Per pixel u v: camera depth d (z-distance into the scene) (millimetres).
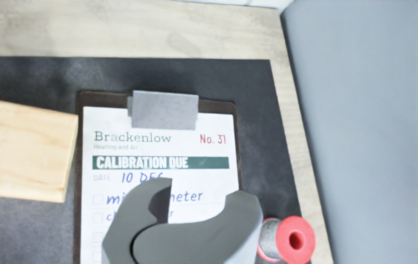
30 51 439
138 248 164
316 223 532
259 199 504
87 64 459
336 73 511
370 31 450
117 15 493
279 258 462
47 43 449
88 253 403
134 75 479
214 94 517
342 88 502
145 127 461
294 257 436
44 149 332
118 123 451
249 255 192
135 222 184
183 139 478
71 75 448
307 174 547
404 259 431
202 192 470
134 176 443
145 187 227
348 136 499
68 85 444
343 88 501
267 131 536
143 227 180
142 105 454
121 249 162
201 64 521
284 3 599
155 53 501
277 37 589
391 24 422
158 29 511
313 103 562
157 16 516
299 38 582
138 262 155
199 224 189
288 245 437
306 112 580
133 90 474
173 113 471
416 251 415
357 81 476
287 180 529
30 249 388
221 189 481
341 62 500
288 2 598
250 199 238
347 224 514
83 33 469
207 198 471
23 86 424
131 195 211
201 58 526
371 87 456
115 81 468
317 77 549
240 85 538
